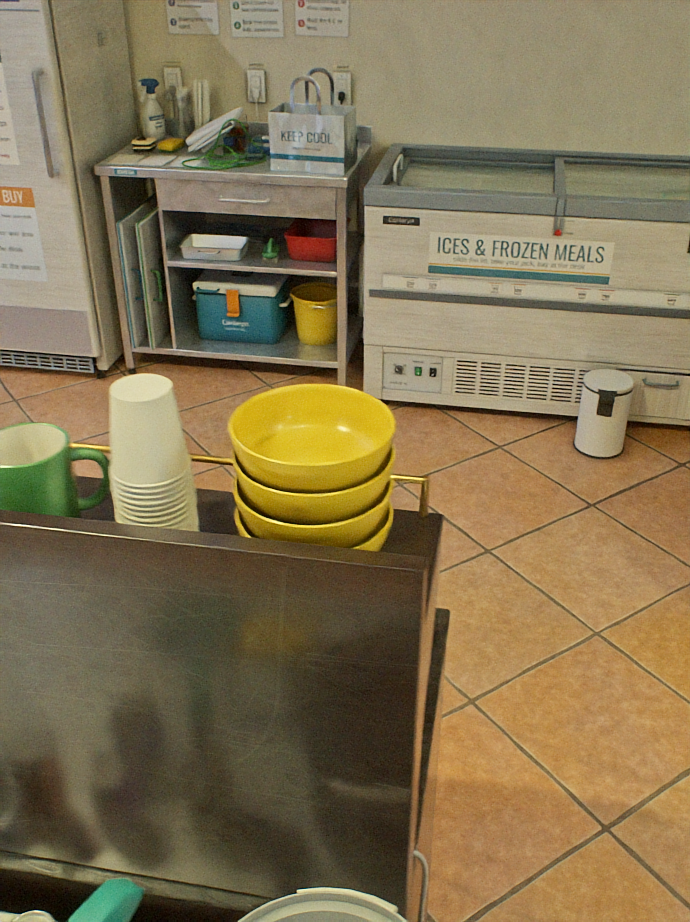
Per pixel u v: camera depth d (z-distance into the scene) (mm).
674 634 2577
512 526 3010
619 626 2605
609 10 3434
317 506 759
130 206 3935
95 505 902
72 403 3723
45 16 3125
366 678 795
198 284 3795
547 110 3649
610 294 3244
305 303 3752
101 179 3518
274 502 766
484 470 3296
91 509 935
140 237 3591
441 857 1990
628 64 3514
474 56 3598
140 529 772
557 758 2214
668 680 2429
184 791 918
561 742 2255
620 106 3593
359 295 4076
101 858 1003
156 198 3896
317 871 945
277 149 3373
